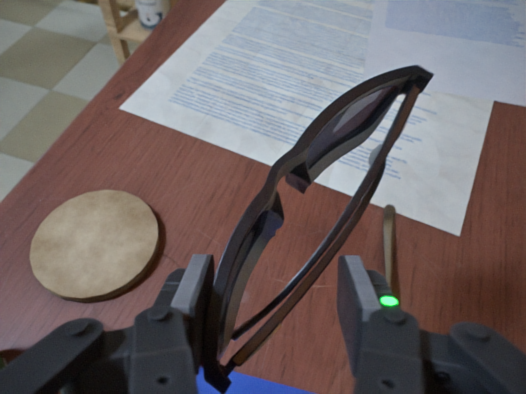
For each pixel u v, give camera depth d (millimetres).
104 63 1674
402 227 357
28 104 1532
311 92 452
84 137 411
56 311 311
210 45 498
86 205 353
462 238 351
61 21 1835
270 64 479
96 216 347
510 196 377
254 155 400
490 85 462
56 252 327
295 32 515
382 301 129
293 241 347
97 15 1865
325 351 297
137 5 1372
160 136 413
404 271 333
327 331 305
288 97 447
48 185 377
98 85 1597
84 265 321
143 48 494
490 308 316
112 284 313
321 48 497
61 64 1666
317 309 314
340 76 468
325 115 160
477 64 483
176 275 145
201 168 391
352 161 397
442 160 399
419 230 355
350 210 161
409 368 86
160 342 102
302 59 485
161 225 355
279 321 140
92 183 379
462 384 103
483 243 349
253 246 184
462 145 411
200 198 371
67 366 95
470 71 475
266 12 539
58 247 330
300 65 478
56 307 312
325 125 160
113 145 406
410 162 397
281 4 550
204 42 501
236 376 285
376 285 139
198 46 496
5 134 1445
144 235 337
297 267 334
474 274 332
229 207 366
